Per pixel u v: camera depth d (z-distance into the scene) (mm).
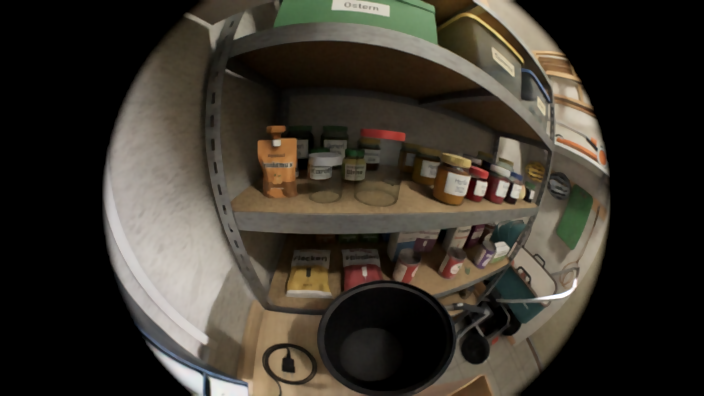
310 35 128
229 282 240
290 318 345
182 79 71
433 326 220
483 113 420
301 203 270
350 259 530
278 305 359
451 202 303
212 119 183
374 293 292
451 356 135
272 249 539
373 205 284
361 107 551
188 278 124
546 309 313
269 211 235
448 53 151
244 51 116
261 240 448
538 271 514
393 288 287
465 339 690
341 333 279
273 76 310
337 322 252
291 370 194
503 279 638
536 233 676
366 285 286
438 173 318
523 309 387
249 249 361
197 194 174
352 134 593
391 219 266
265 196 284
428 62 208
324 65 281
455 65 161
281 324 320
